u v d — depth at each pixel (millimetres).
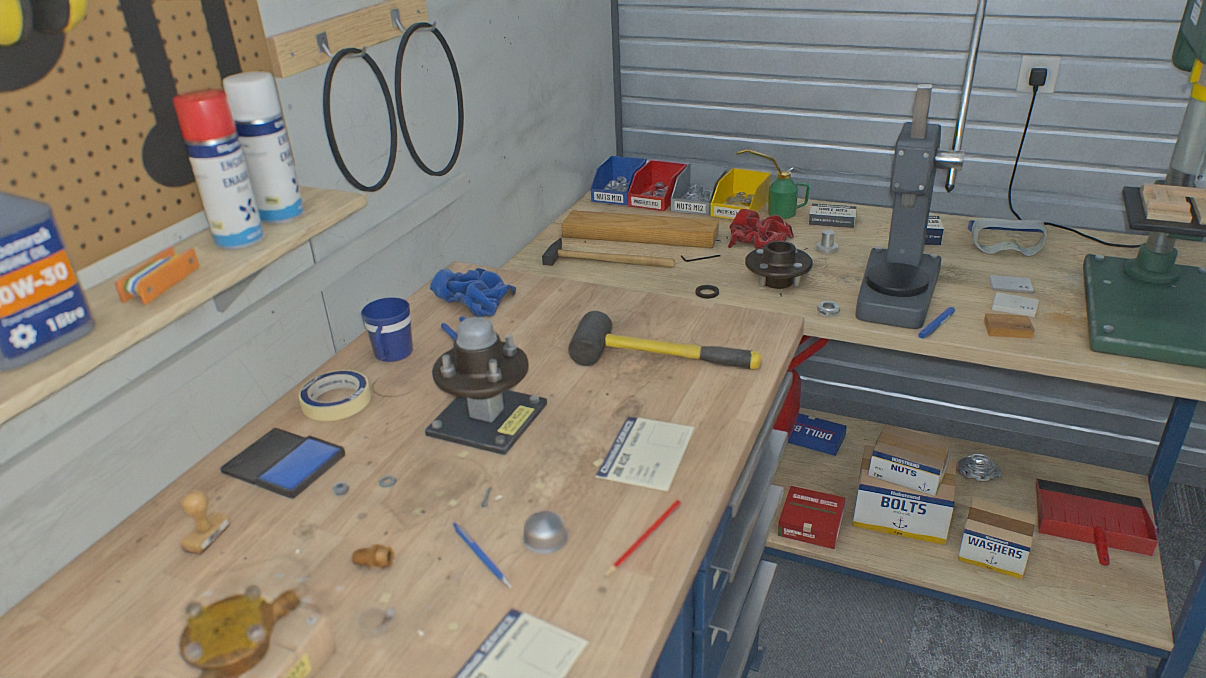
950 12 2128
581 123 2361
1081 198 2225
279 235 1208
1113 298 1719
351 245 1532
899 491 2085
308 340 1494
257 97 1160
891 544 2124
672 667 1320
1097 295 1732
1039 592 1974
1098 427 2485
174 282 1086
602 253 2042
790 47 2325
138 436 1205
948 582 2012
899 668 1981
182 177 1173
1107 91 2076
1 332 901
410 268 1736
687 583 1070
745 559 1493
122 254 1135
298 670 922
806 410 2616
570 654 959
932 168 1649
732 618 1384
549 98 2164
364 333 1604
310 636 933
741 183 2349
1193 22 1524
